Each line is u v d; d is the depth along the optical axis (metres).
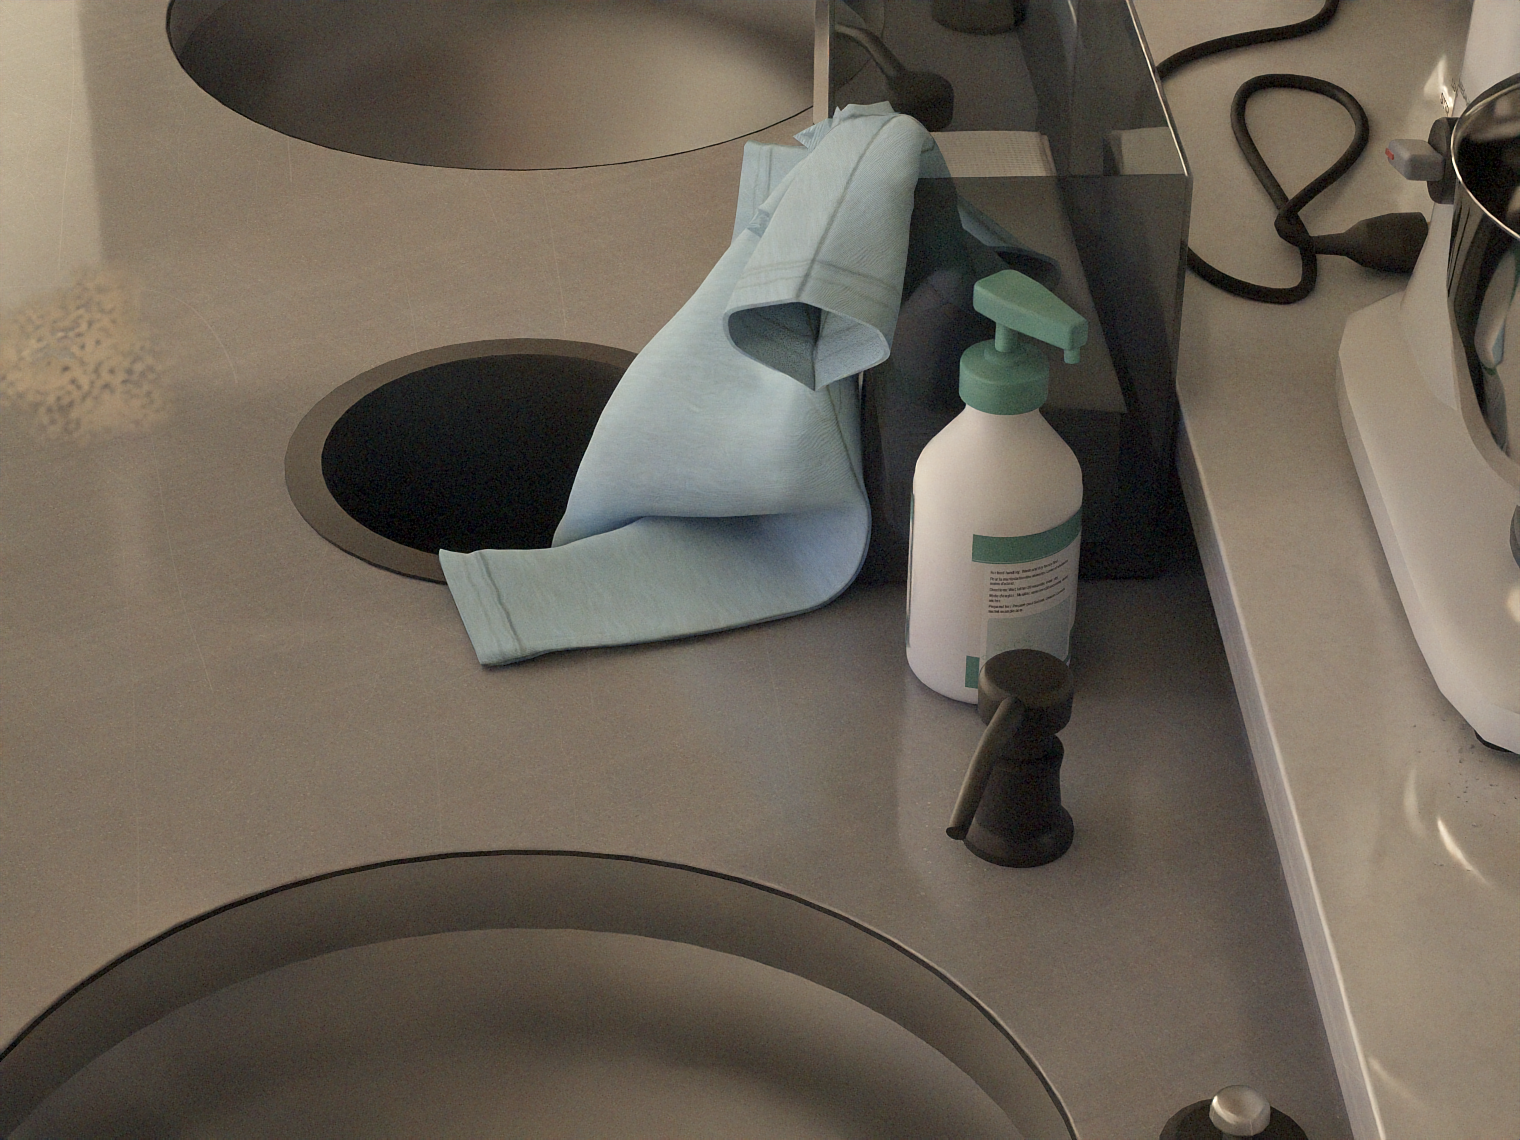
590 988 1.371
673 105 2.144
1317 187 1.581
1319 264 1.543
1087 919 1.306
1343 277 1.534
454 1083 1.381
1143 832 1.349
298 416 1.592
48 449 1.567
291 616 1.462
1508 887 1.188
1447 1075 1.110
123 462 1.559
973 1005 1.268
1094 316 1.529
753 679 1.429
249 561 1.495
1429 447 1.362
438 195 1.768
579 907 1.350
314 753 1.384
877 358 1.378
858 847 1.340
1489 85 1.352
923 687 1.425
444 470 1.655
